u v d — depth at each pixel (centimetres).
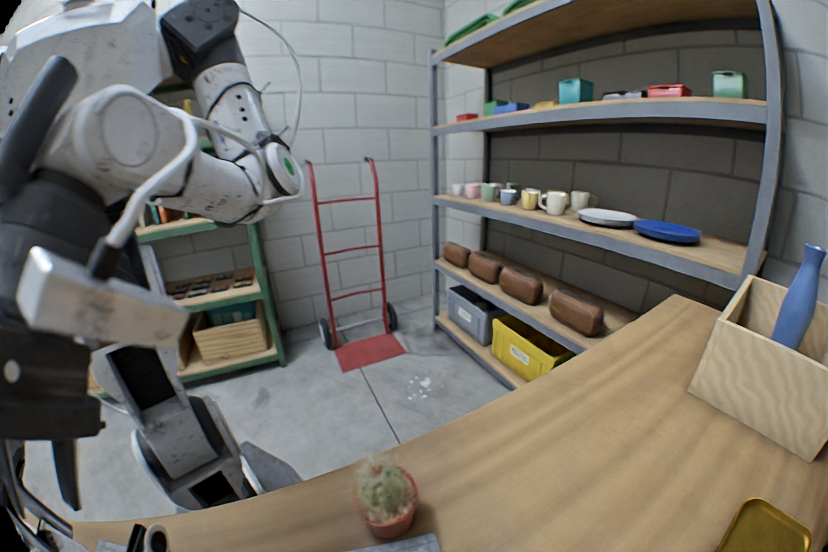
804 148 48.8
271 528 23.0
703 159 80.8
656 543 19.0
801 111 45.9
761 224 45.2
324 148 180.5
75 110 11.0
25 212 8.7
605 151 114.5
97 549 13.4
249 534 21.9
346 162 190.1
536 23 96.1
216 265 169.5
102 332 9.7
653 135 94.8
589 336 100.8
